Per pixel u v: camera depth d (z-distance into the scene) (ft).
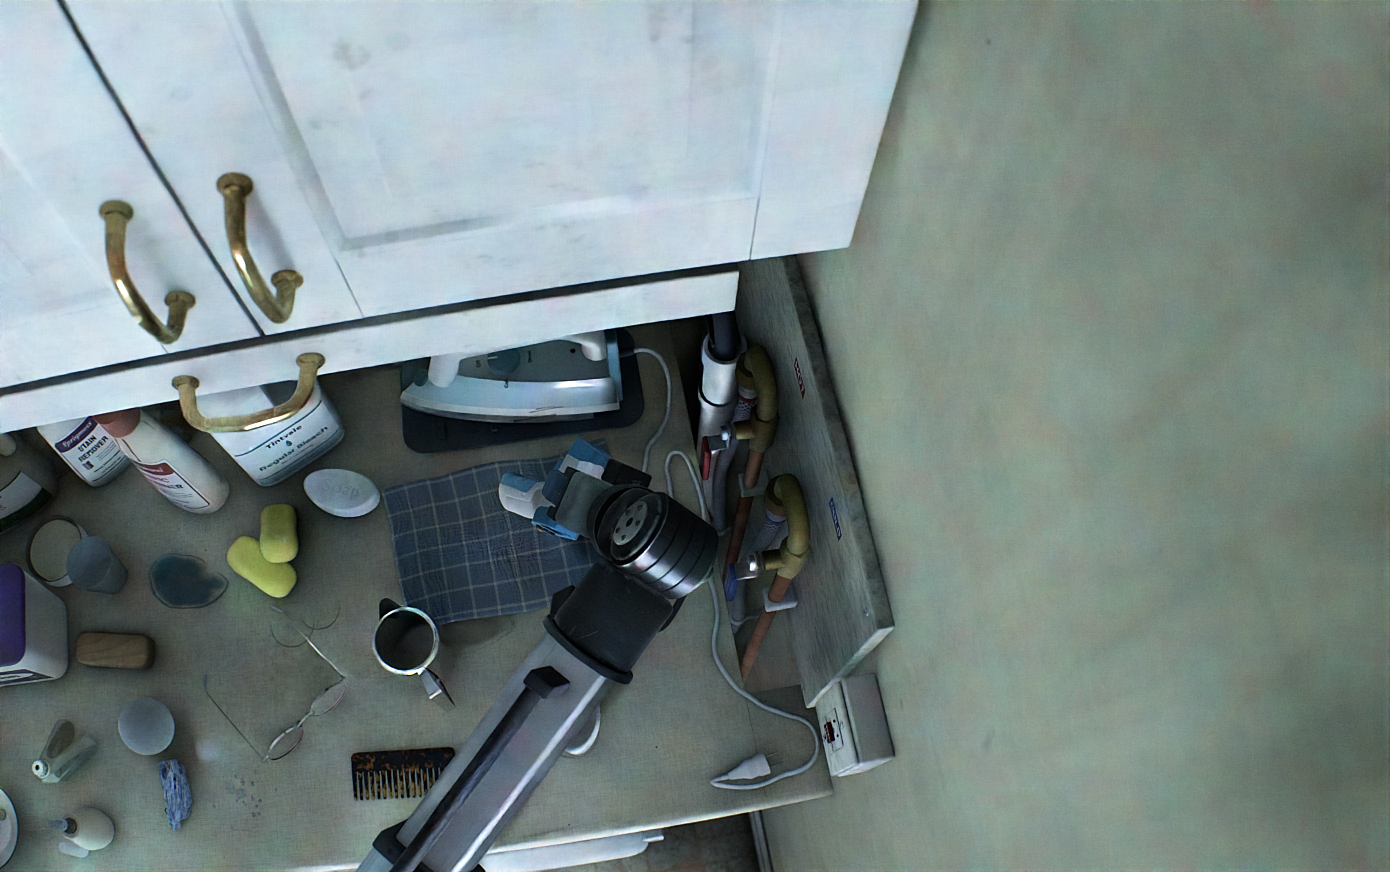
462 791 2.305
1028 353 1.460
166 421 3.783
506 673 3.612
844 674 2.951
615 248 2.066
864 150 1.906
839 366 2.577
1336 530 0.822
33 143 1.408
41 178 1.485
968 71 1.482
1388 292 0.711
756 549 3.417
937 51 1.585
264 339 2.114
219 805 3.350
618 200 1.950
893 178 1.924
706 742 3.530
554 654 2.470
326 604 3.692
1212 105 0.907
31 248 1.655
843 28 1.590
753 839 6.172
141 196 1.602
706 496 4.756
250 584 3.710
